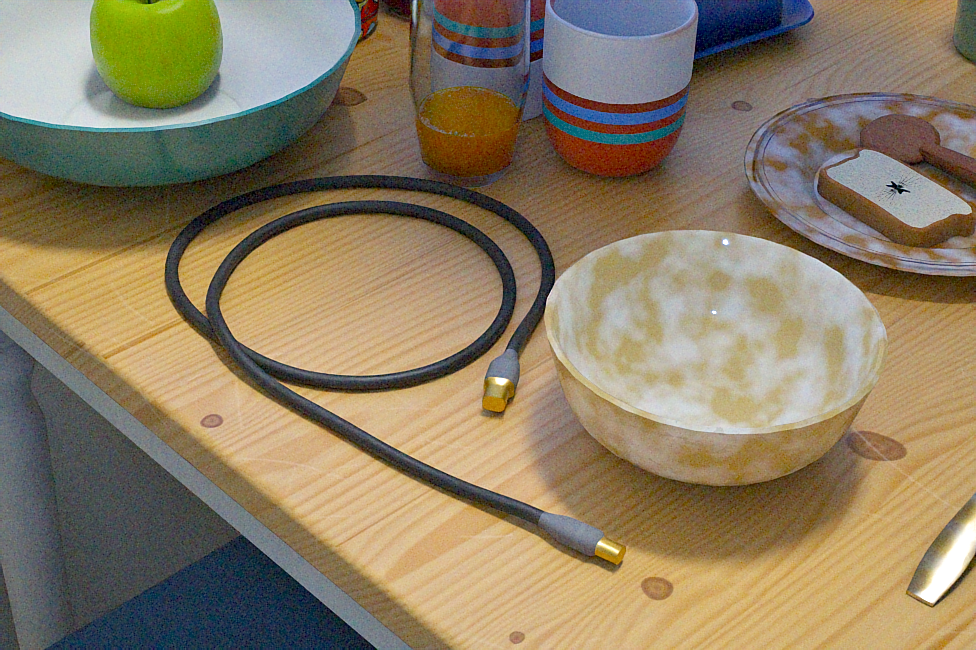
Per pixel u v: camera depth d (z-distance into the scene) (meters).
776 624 0.667
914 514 0.721
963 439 0.763
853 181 0.908
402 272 0.858
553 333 0.714
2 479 1.084
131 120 0.962
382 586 0.680
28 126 0.833
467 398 0.777
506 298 0.830
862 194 0.897
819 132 0.958
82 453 1.274
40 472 1.095
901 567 0.695
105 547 1.340
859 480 0.738
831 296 0.759
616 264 0.773
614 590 0.679
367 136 0.968
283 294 0.839
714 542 0.704
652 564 0.692
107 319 0.818
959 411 0.779
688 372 0.782
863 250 0.852
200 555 1.429
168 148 0.842
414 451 0.745
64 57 0.994
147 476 1.337
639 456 0.694
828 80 1.039
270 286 0.845
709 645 0.657
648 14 0.939
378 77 1.026
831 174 0.913
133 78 0.948
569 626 0.663
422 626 0.667
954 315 0.841
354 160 0.946
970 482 0.739
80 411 1.253
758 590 0.682
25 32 0.989
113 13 0.934
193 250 0.869
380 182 0.919
